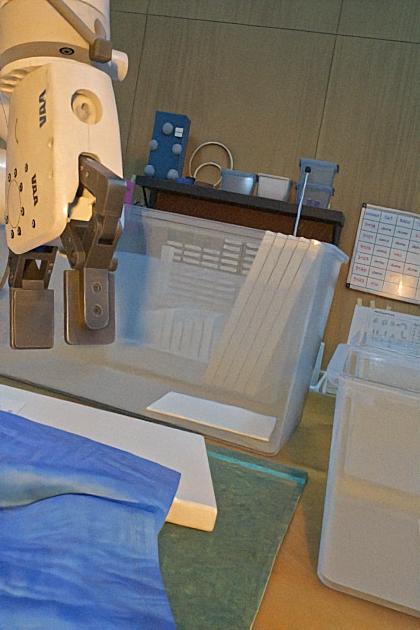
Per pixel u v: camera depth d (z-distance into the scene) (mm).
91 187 359
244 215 3729
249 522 622
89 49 394
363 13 3528
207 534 575
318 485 793
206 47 3783
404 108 3483
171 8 3836
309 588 525
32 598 412
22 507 533
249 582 504
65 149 367
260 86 3700
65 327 361
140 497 555
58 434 648
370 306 3565
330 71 3587
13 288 438
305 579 539
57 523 503
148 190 3912
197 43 3798
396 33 3483
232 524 609
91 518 506
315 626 469
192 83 3814
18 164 405
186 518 575
